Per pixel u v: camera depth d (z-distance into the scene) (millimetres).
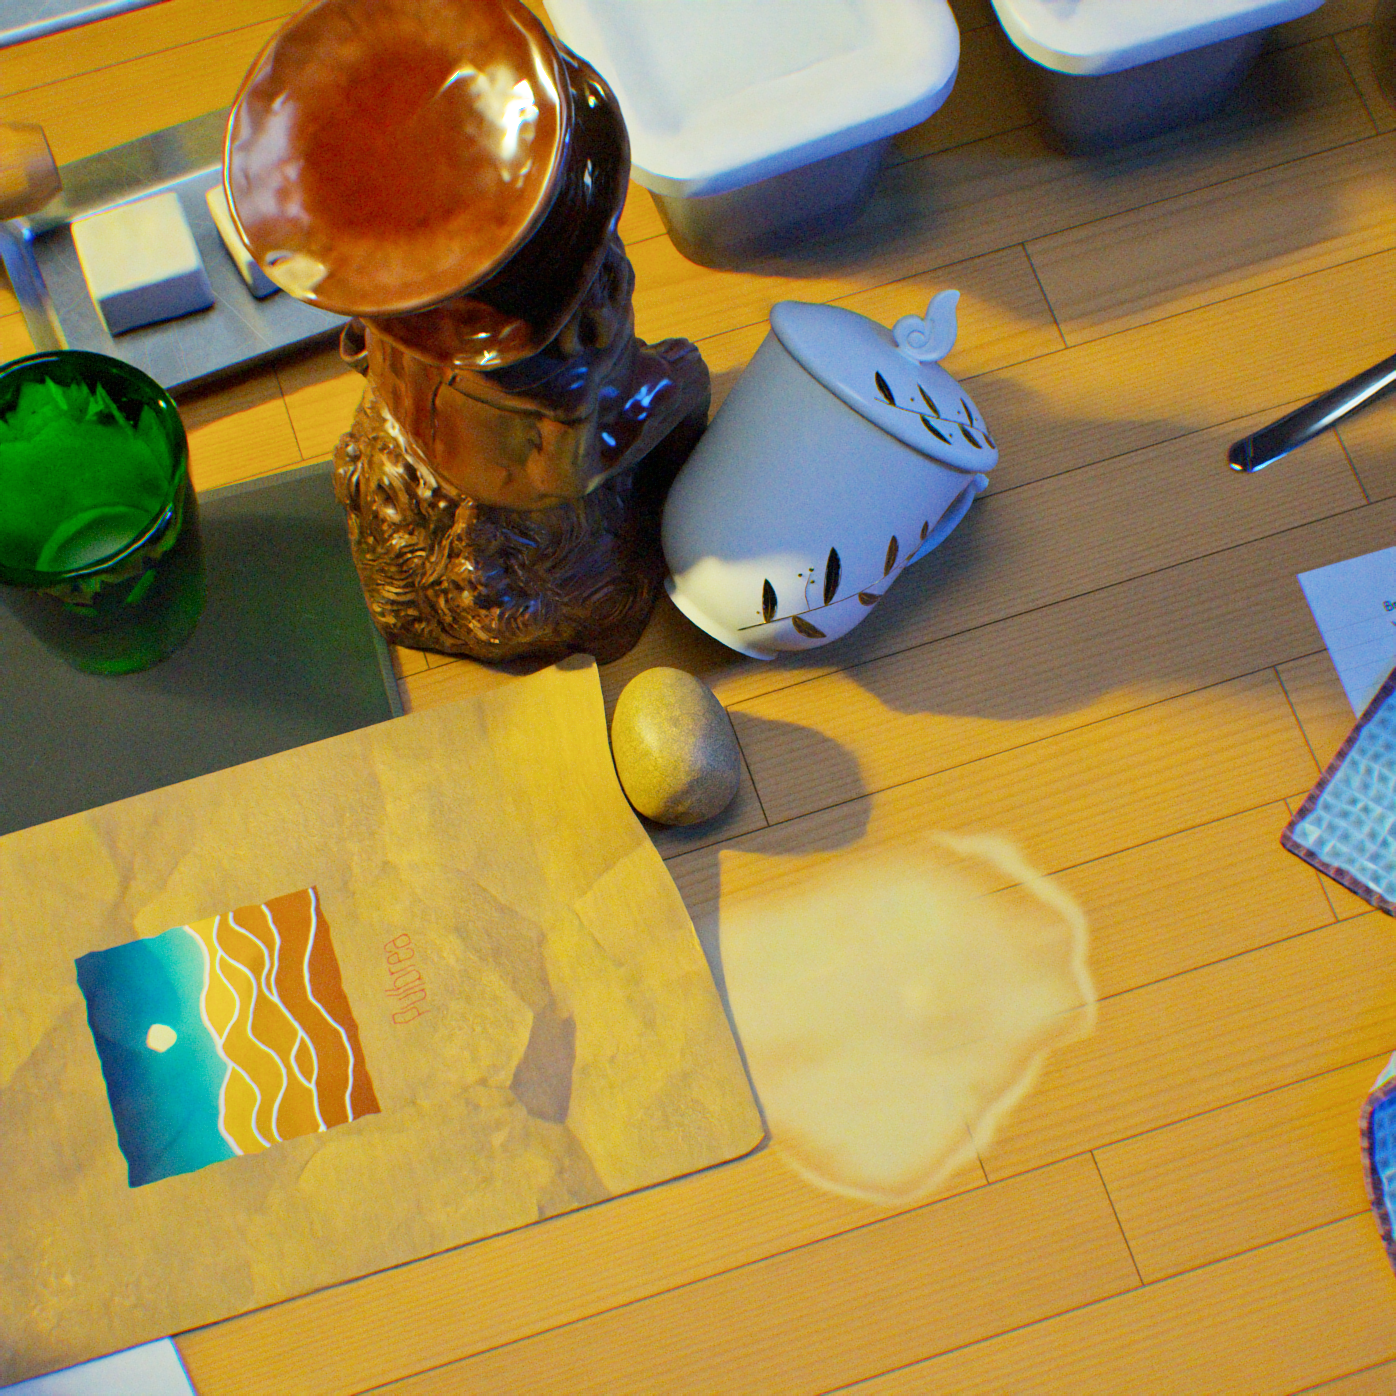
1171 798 1023
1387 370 1073
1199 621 1047
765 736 1036
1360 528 1059
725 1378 955
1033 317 1094
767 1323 961
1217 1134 979
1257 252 1101
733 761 997
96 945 1011
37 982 1006
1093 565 1056
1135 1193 973
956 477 975
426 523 988
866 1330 959
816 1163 980
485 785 1029
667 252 1109
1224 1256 964
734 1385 954
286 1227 976
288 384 1094
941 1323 959
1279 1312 957
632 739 992
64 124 1139
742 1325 961
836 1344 957
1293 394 1079
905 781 1028
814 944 1007
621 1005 1000
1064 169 1117
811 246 1108
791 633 990
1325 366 1083
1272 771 1025
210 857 1021
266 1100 989
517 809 1026
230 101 1140
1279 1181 973
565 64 852
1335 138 1119
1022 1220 970
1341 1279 960
